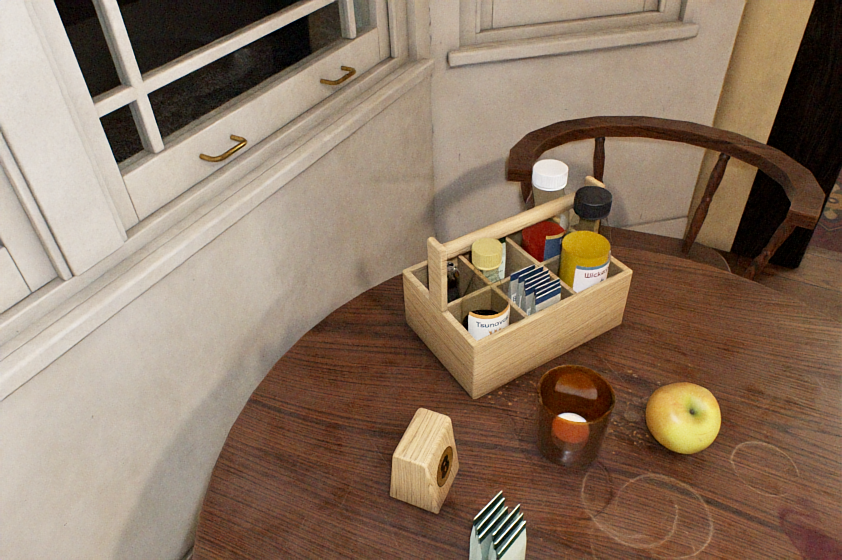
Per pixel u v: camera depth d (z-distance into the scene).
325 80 1.205
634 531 0.591
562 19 1.543
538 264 0.773
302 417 0.706
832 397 0.702
